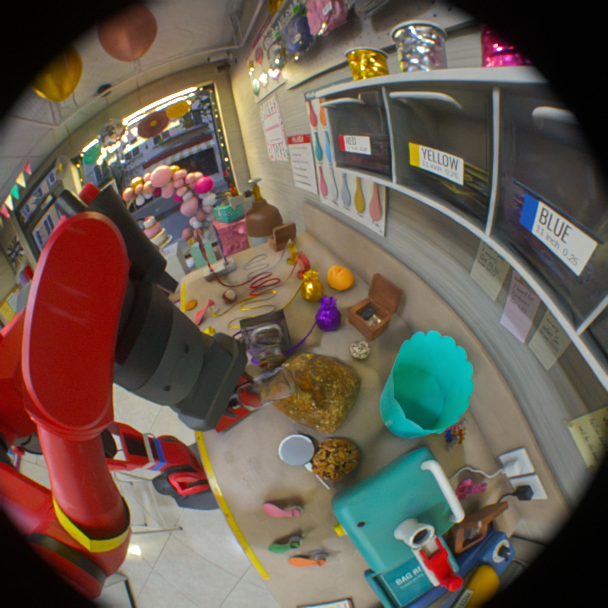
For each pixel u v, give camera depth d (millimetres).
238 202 852
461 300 310
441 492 132
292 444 343
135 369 103
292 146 665
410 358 389
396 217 410
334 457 310
